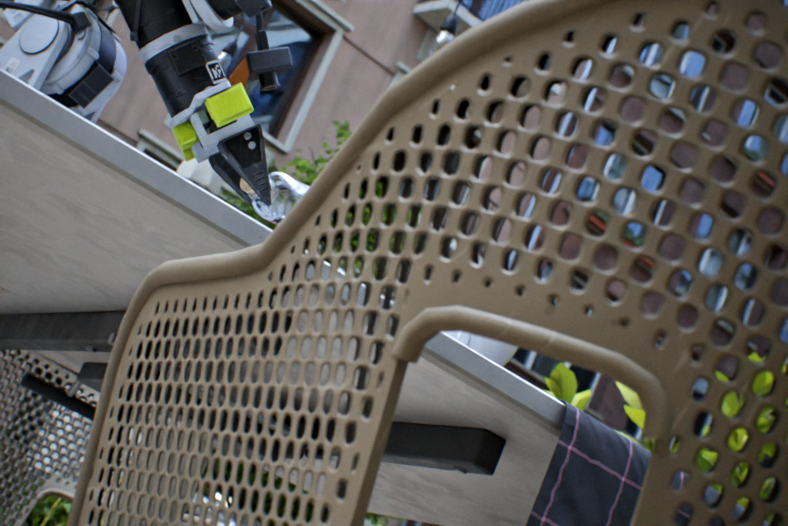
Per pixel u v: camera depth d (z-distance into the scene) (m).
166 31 1.305
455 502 1.633
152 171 1.036
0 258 1.411
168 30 1.305
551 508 1.171
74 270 1.334
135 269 1.242
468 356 1.152
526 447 1.272
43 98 1.002
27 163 1.080
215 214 1.057
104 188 1.061
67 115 1.009
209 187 7.316
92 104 1.348
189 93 1.305
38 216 1.208
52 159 1.046
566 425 1.184
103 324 1.425
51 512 4.983
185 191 1.047
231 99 1.254
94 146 1.017
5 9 1.367
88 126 1.016
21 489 2.295
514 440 1.266
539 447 1.253
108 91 1.348
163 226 1.091
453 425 1.304
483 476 1.450
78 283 1.376
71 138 1.010
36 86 1.303
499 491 1.485
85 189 1.083
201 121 1.280
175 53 1.295
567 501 1.179
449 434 1.303
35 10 1.295
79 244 1.240
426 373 1.178
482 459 1.262
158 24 1.305
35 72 1.307
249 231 1.069
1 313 1.672
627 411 3.138
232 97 1.254
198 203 1.052
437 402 1.250
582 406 3.436
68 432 2.354
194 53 1.298
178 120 1.313
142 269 1.233
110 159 1.022
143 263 1.213
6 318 1.654
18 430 2.332
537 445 1.250
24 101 0.996
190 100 1.306
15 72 1.317
